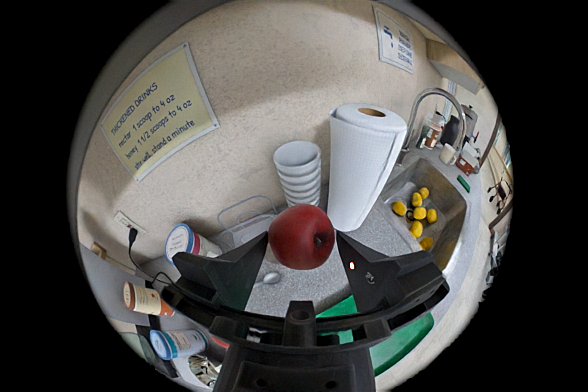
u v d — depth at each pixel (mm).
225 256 71
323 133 288
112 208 122
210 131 185
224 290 52
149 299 126
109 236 130
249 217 387
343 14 78
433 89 138
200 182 239
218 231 371
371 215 324
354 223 274
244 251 79
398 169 409
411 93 282
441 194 363
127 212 162
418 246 222
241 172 271
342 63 174
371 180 164
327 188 416
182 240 217
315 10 74
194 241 231
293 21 92
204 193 261
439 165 373
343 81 206
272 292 243
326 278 247
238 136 216
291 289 243
